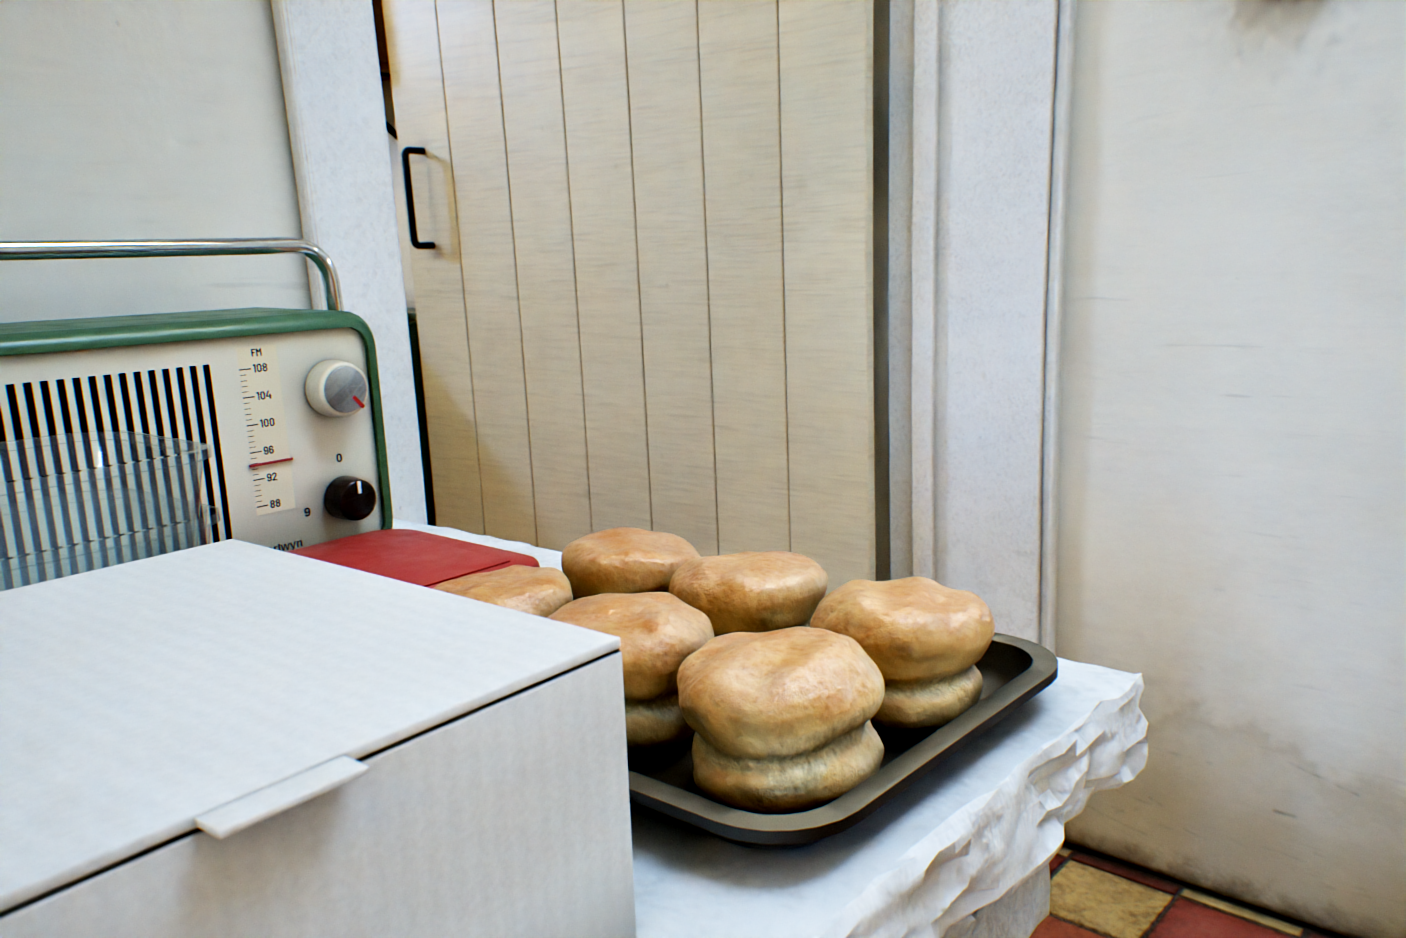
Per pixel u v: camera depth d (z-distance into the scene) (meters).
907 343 1.812
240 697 0.271
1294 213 1.471
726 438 1.998
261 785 0.227
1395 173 1.401
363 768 0.234
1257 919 1.650
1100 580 1.715
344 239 0.794
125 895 0.210
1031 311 1.674
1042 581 1.749
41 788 0.232
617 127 2.014
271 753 0.241
